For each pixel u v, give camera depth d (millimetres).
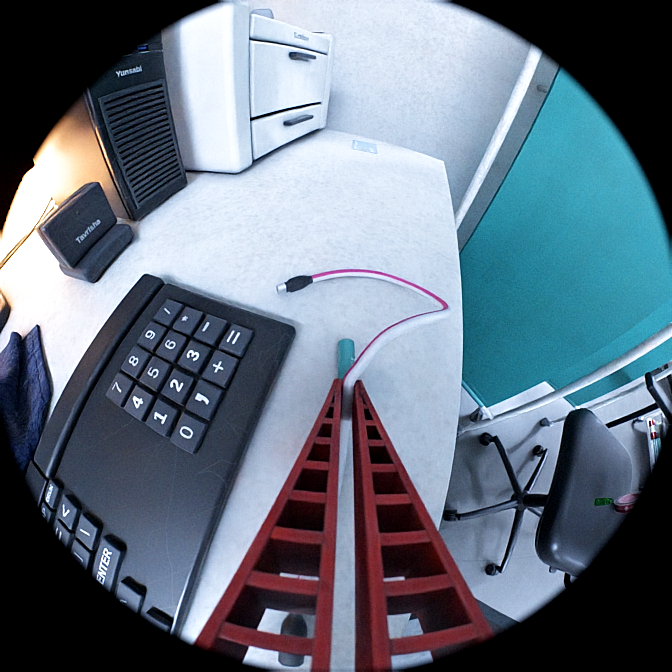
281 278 186
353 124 580
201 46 123
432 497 113
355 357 157
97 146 121
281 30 161
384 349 163
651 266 164
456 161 574
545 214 299
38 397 91
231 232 211
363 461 64
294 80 258
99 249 155
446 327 181
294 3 269
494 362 552
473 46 279
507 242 391
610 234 212
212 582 73
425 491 115
